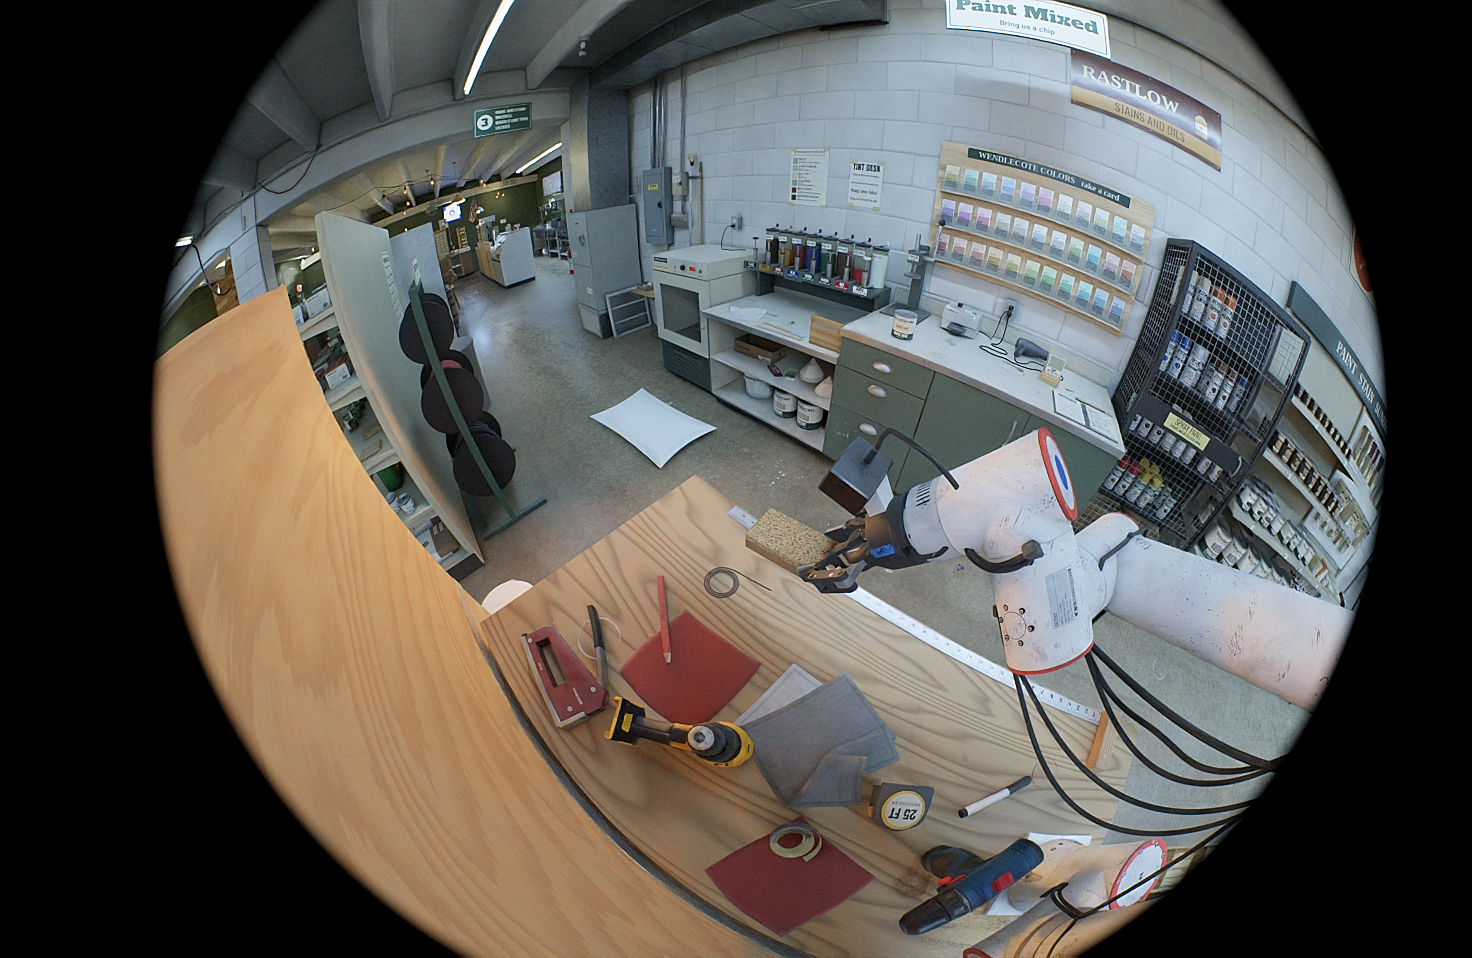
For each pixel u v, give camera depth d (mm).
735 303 2358
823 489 334
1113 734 248
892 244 1903
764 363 2378
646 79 2144
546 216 8812
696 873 196
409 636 232
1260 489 547
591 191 2770
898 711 417
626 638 507
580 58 2068
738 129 2099
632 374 3019
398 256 1788
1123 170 821
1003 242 1437
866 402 1753
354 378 711
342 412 858
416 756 98
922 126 1404
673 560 647
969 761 323
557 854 122
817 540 452
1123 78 505
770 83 1747
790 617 564
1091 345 1365
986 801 248
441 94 1369
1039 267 1391
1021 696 197
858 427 1858
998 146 1215
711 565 644
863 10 988
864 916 123
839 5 973
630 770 324
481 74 1551
